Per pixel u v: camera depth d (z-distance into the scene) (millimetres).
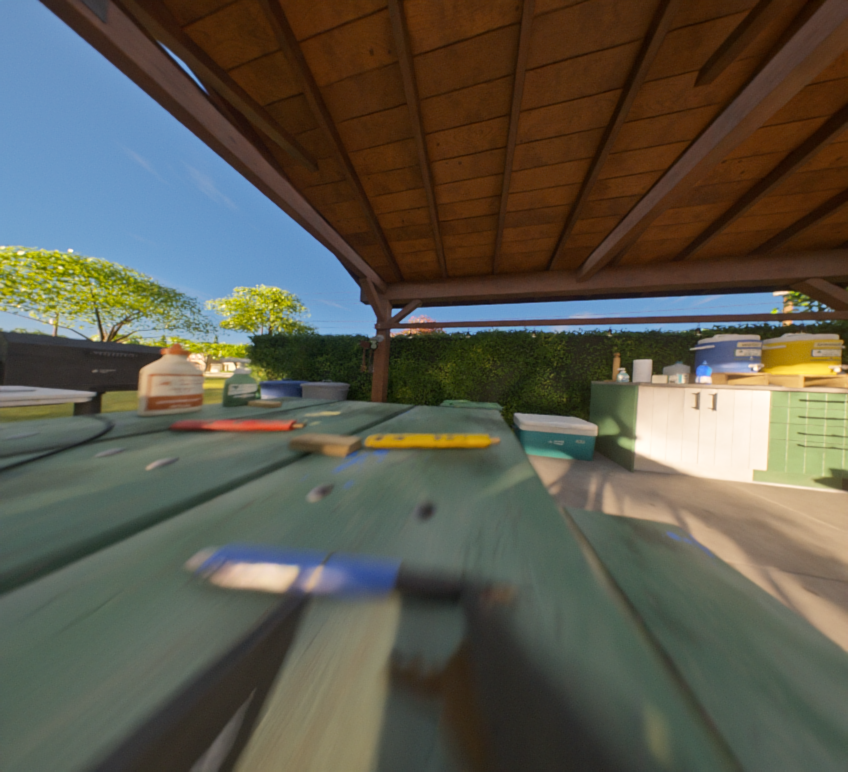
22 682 51
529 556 93
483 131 1165
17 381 1007
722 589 297
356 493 137
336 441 209
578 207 1410
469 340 2510
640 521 438
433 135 1199
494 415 449
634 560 341
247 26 915
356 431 297
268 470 172
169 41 703
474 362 2551
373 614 68
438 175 1384
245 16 893
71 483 137
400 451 216
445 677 54
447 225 1713
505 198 1397
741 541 805
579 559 92
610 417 1646
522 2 811
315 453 203
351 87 1055
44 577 77
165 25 675
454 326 2093
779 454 1236
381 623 66
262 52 978
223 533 100
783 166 1161
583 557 93
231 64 1019
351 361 2919
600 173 1297
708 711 185
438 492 142
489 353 2514
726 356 1385
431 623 66
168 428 272
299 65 953
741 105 707
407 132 1197
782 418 1237
